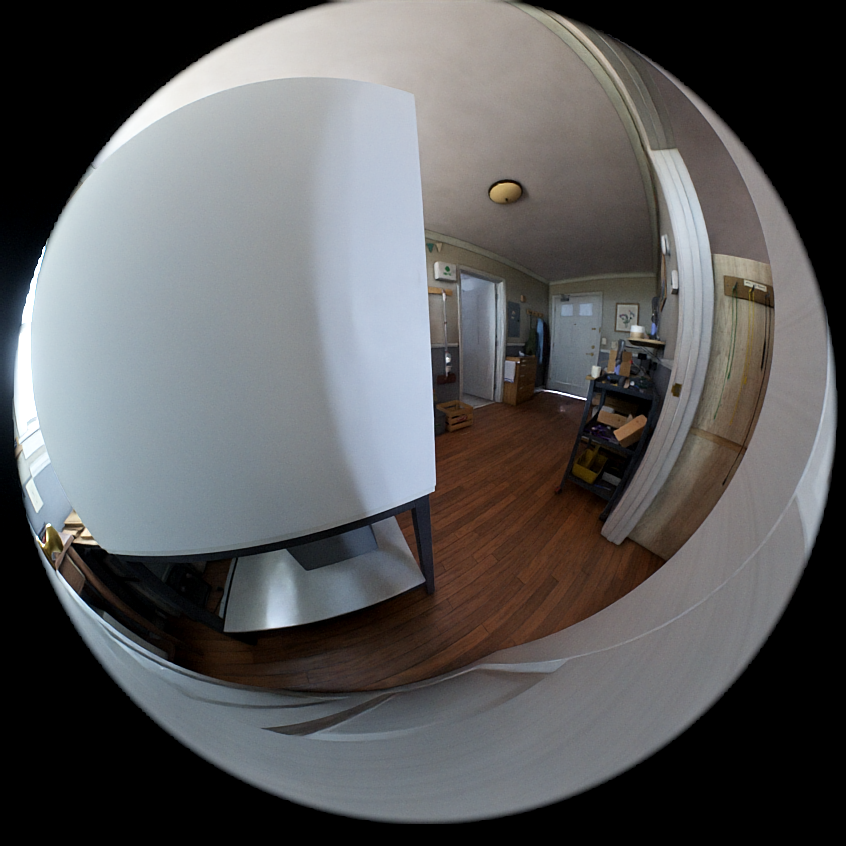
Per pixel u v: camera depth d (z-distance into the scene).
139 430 0.086
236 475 0.179
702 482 0.289
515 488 1.230
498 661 0.190
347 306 0.198
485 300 2.718
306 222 0.139
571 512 0.927
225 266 0.112
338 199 0.142
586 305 2.496
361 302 0.204
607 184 0.475
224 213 0.083
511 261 2.293
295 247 0.145
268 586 0.426
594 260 1.673
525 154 0.509
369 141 0.114
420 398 0.286
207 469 0.155
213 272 0.107
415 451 0.311
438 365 2.250
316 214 0.140
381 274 0.203
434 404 2.390
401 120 0.107
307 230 0.143
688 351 0.305
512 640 0.385
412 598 0.610
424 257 0.219
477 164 0.677
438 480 1.403
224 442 0.164
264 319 0.157
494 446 1.806
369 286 0.202
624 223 0.769
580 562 0.615
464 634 0.445
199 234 0.077
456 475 1.444
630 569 0.455
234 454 0.174
